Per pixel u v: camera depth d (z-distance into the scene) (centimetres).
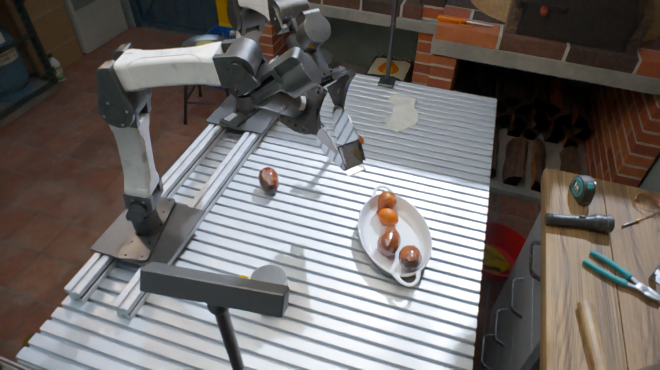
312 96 84.6
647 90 182.2
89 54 352.7
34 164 255.8
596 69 183.4
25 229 220.4
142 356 90.2
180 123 288.5
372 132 148.4
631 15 169.0
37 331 181.3
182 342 92.7
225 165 127.9
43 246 213.1
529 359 109.3
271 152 138.7
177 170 126.5
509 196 247.3
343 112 99.2
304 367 89.6
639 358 88.6
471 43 193.3
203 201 117.0
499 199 245.8
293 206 122.1
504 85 279.6
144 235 106.6
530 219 235.4
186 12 367.1
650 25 182.4
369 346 93.3
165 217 110.4
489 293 201.4
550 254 107.5
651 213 118.5
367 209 119.2
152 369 88.3
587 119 264.4
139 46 364.5
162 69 75.0
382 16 244.7
